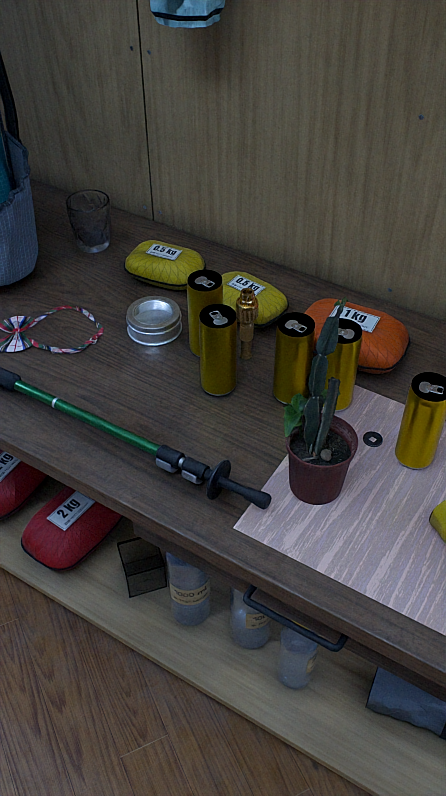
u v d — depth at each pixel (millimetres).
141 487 986
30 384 1126
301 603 876
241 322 1119
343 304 898
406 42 996
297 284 1303
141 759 1444
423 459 983
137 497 974
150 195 1424
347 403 1071
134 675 1566
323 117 1130
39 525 1489
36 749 1457
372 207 1179
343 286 1299
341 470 915
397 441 999
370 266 1250
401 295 1252
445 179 1085
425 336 1202
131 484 989
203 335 1031
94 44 1278
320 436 931
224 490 981
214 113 1232
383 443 1038
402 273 1224
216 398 1103
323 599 867
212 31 1142
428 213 1133
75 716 1504
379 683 1260
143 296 1280
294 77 1116
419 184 1112
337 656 1365
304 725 1276
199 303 1086
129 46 1241
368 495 973
